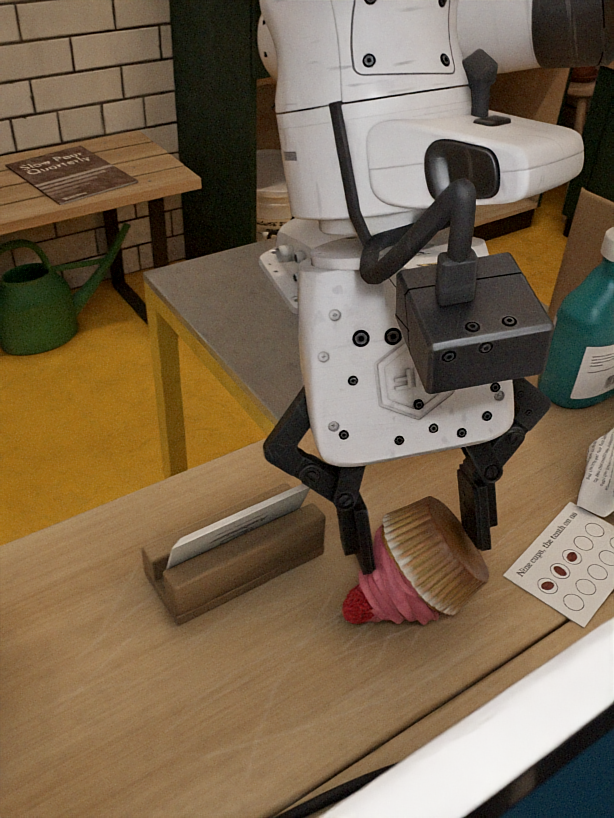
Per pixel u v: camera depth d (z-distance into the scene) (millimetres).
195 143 2217
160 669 424
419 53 320
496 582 478
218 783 379
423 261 308
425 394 382
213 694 414
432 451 393
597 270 565
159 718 403
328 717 407
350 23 313
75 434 1894
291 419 400
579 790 122
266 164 2318
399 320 287
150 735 395
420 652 439
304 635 444
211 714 405
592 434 588
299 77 331
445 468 553
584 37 368
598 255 828
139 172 1980
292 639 442
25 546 484
